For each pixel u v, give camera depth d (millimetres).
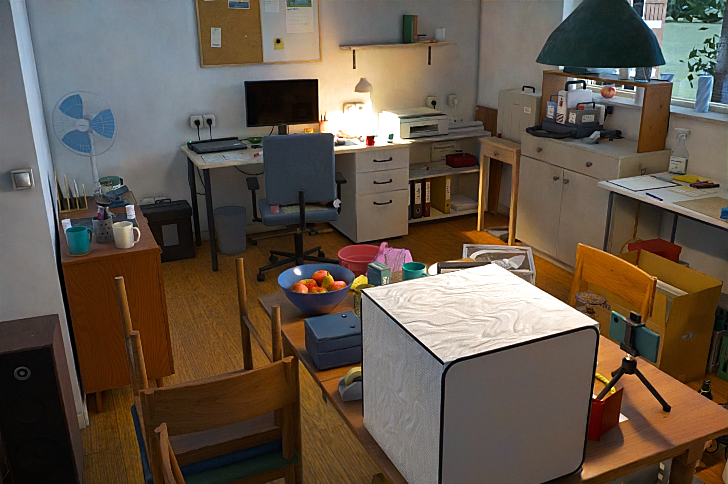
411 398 1310
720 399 2982
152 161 4753
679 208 3172
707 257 3822
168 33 4541
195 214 4897
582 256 2586
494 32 5336
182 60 4631
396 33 5221
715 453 2629
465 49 5512
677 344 2992
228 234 4729
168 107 4687
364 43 5138
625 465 1437
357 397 1684
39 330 2356
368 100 5295
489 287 1469
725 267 3723
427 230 5234
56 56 4305
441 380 1180
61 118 4427
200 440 1897
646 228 4057
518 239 4788
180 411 1686
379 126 5318
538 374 1275
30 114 2488
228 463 1904
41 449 2363
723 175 3648
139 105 4604
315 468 2586
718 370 3141
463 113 5689
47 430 2351
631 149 3945
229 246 4765
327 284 2178
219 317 3840
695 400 1661
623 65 1674
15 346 2247
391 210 4891
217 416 1724
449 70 5510
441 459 1233
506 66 5262
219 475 1865
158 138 4723
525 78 5071
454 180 5811
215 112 4832
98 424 2874
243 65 4795
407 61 5331
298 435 2409
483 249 4014
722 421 1577
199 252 4844
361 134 5081
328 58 5057
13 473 2359
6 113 2384
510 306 1372
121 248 2779
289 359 1786
